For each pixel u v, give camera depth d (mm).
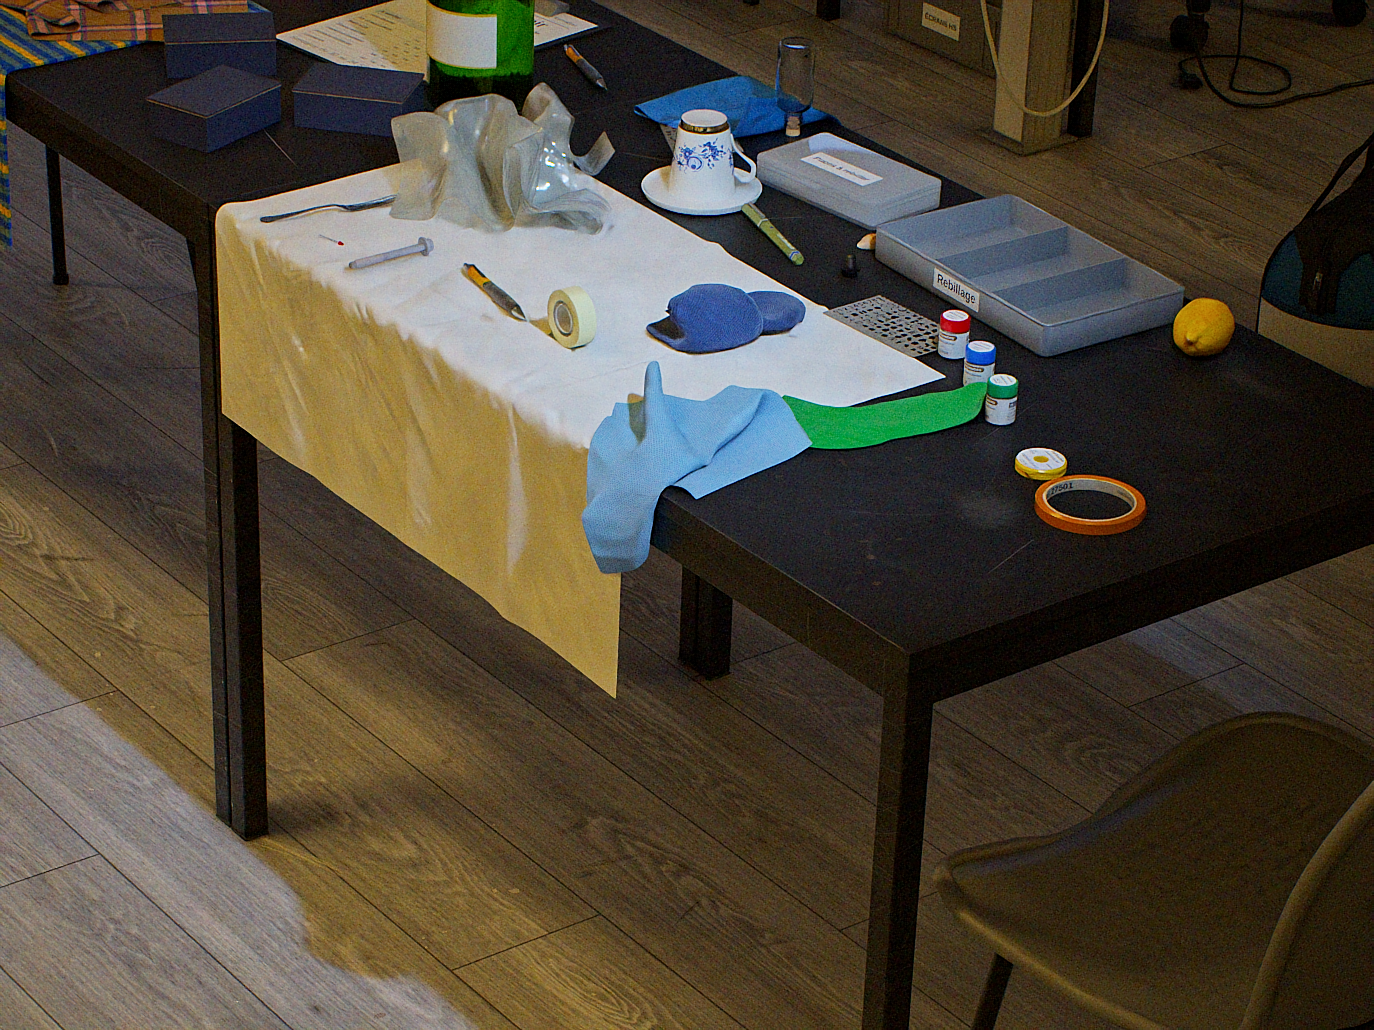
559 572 3407
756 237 3727
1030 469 3276
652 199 3784
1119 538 3189
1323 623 4606
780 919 4018
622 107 4021
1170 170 5855
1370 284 5104
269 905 4022
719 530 3187
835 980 3921
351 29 4199
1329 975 2903
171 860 4094
